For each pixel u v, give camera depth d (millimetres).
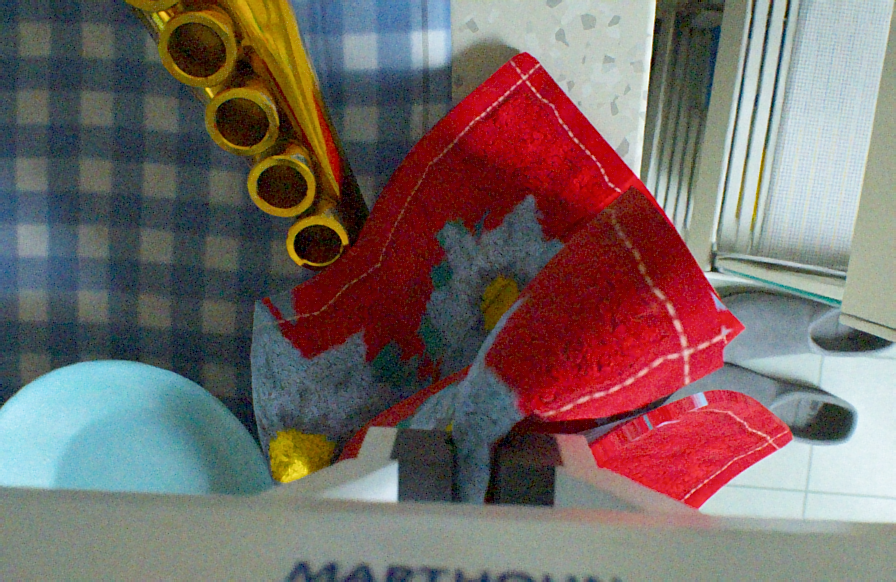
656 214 130
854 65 631
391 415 199
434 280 243
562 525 74
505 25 258
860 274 336
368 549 69
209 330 276
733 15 604
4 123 274
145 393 271
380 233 220
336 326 219
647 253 126
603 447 154
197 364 279
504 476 113
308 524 73
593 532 73
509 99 255
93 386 269
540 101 256
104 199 275
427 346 241
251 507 76
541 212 260
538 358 121
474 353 261
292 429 236
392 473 112
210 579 63
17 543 68
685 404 193
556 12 256
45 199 277
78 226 277
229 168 270
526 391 121
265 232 272
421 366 240
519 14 257
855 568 68
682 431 247
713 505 1084
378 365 229
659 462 261
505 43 259
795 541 73
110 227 275
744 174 875
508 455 117
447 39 259
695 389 1018
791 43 634
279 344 225
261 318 226
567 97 256
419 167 240
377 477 109
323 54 263
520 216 260
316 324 218
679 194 962
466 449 121
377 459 113
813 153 642
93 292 279
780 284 449
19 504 75
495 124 255
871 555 70
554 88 256
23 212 278
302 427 236
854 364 1046
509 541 71
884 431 1053
